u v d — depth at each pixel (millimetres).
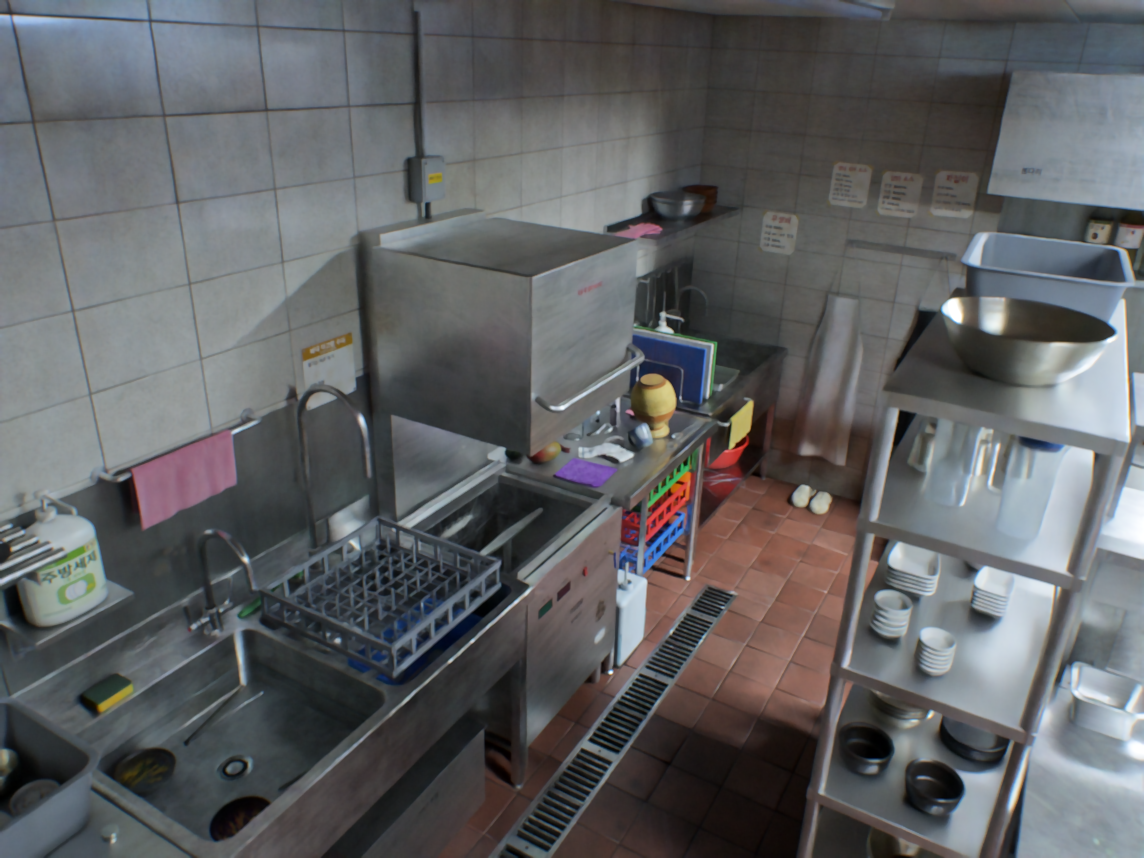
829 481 5171
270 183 2343
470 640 2463
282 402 2559
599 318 2755
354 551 2866
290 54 2306
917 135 4319
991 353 1791
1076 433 1622
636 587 3644
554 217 3659
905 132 4341
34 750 1932
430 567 2679
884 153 4421
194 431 2310
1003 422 1680
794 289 4888
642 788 3077
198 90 2097
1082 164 3213
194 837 1832
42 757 1921
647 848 2847
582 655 3275
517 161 3329
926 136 4300
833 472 5140
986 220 4292
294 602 2429
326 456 2774
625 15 3795
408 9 2646
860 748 2327
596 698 3489
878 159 4445
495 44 3052
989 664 2072
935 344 2073
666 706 3462
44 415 1948
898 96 4303
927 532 1844
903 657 2083
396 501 3008
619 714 3410
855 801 2179
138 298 2083
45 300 1893
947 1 2793
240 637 2479
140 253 2061
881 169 4453
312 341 2608
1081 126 3176
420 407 2725
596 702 3467
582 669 3306
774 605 4124
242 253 2315
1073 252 2484
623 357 2981
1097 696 2317
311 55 2367
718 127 4797
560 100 3496
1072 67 3915
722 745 3281
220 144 2183
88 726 2115
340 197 2576
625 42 3848
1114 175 3176
